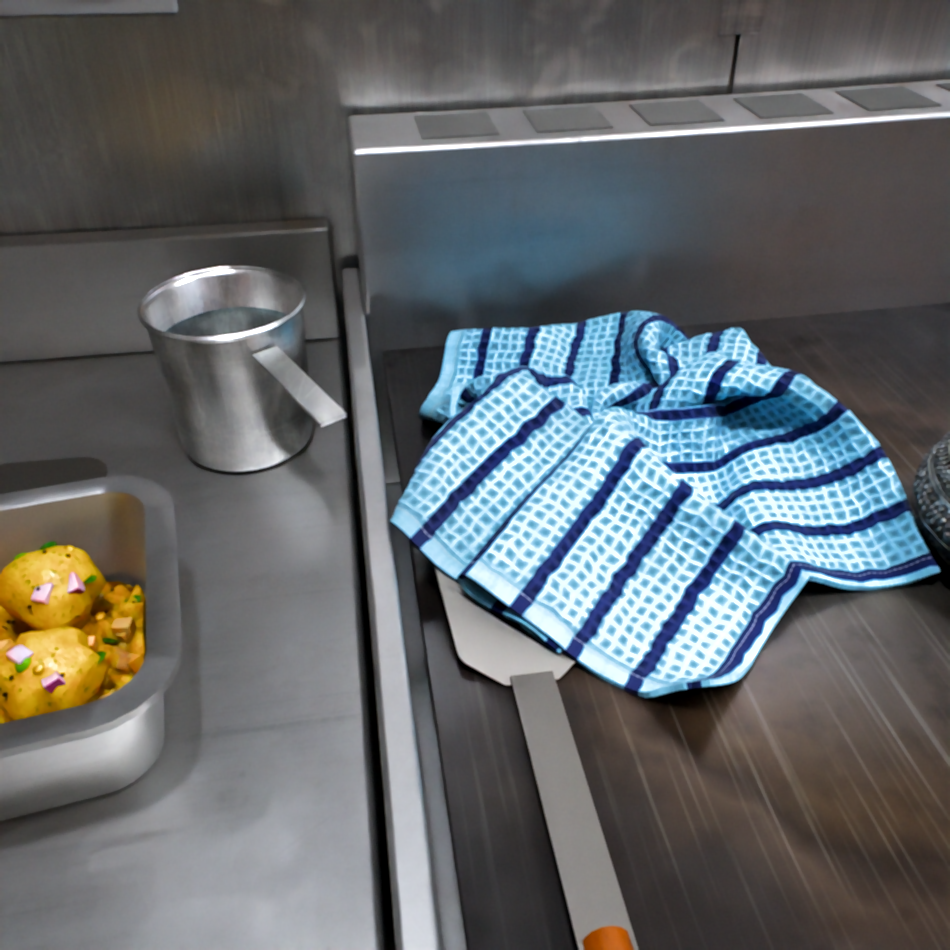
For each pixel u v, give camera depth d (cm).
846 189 63.1
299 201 67.3
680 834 34.5
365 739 41.2
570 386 52.4
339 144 65.4
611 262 63.6
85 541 46.4
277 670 44.4
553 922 31.9
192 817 38.1
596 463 44.8
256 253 66.7
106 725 34.0
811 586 45.2
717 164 60.6
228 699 43.0
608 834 34.5
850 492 48.3
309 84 62.8
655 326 56.6
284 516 53.9
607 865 32.4
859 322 67.5
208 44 60.5
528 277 63.3
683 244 63.6
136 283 66.7
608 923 30.7
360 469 48.4
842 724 38.5
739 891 32.8
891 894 32.7
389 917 64.4
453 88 64.3
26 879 36.1
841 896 32.6
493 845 34.2
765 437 51.3
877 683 40.3
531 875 33.3
